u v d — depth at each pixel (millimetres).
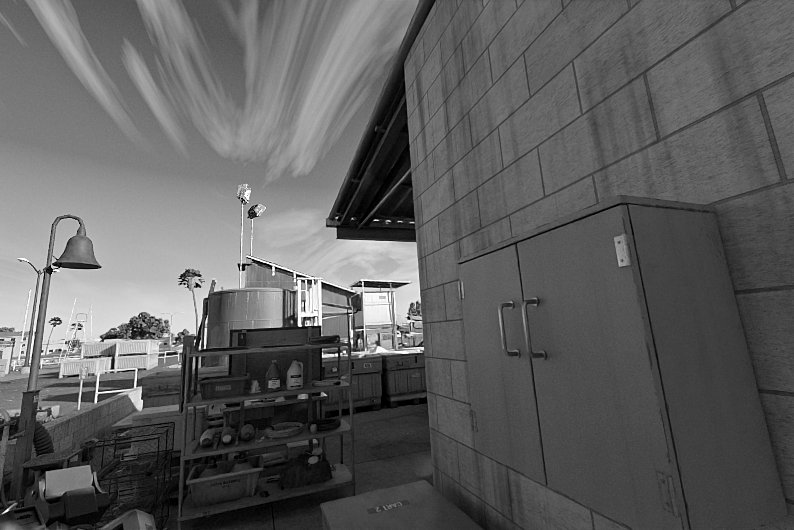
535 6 1366
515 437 963
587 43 1145
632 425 665
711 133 825
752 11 760
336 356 8335
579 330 778
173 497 3573
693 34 864
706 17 839
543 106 1318
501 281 1030
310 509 3361
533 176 1360
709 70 831
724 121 803
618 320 694
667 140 914
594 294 745
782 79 715
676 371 653
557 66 1259
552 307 850
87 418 5811
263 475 4270
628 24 1017
